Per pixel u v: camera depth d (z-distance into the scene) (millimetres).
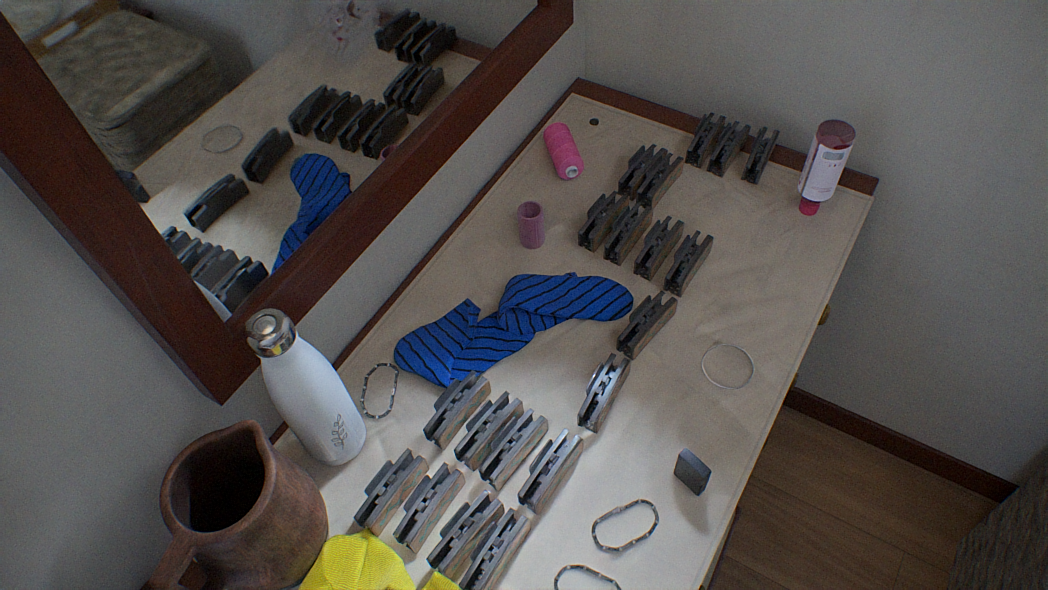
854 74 1033
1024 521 1196
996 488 1526
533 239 1017
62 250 562
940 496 1574
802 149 1172
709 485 826
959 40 926
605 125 1180
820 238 1026
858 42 996
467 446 855
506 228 1061
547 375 917
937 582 1473
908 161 1089
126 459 706
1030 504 1201
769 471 1622
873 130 1081
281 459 708
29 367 577
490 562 751
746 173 1098
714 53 1127
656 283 993
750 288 981
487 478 839
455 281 1009
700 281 992
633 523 805
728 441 856
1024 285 1141
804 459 1635
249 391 829
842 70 1038
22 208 522
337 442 806
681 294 972
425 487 802
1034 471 1445
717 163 1115
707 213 1062
